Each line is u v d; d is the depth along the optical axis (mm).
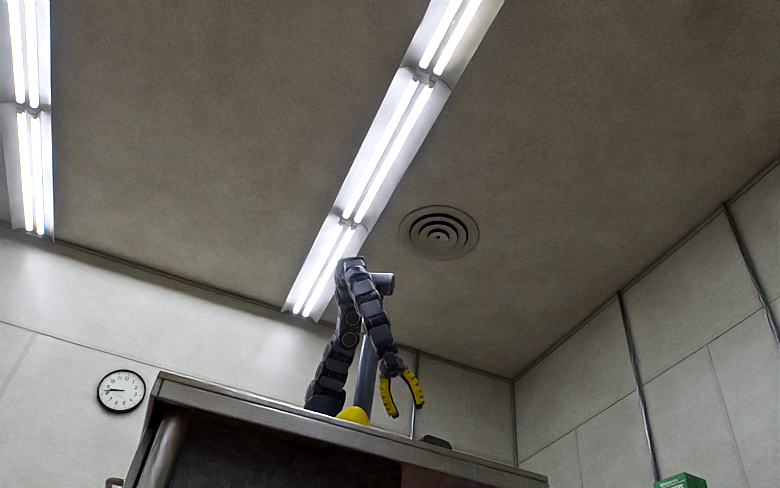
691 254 3666
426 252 4060
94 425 3685
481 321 4631
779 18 2683
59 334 3943
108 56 3165
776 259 3049
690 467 3120
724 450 2956
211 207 3958
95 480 3498
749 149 3227
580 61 2944
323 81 3161
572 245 3910
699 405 3208
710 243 3543
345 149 3487
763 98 2991
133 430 3761
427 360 5010
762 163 3286
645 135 3228
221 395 925
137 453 924
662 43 2833
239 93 3268
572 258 4002
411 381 1150
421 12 2832
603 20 2779
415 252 4087
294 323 4718
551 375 4683
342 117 3321
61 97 3393
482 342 4843
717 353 3213
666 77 2962
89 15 2992
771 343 2909
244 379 4268
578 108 3142
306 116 3339
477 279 4259
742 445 2867
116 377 3901
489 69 3020
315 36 2974
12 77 3247
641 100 3072
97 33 3066
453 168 3518
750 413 2887
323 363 1516
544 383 4740
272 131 3440
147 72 3220
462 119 3257
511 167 3474
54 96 3392
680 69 2923
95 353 3964
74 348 3927
